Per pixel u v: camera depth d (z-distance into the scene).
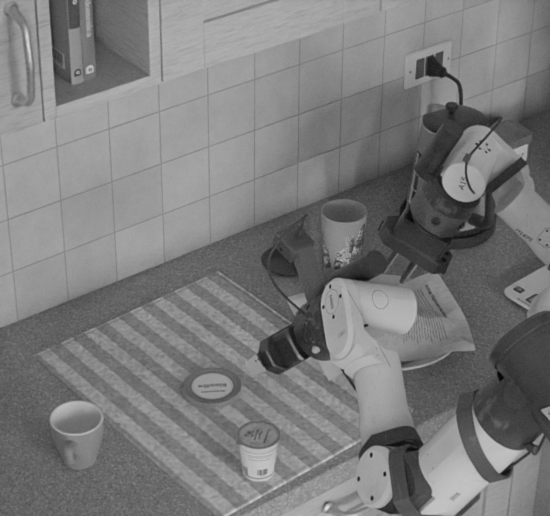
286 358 2.245
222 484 2.312
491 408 1.833
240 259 2.817
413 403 2.481
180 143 2.702
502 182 2.370
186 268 2.792
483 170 2.287
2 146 2.470
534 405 1.791
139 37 2.150
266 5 2.234
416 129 3.067
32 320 2.656
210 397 2.469
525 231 2.342
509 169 2.356
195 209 2.794
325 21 2.320
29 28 2.000
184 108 2.672
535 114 3.282
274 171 2.875
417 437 2.030
